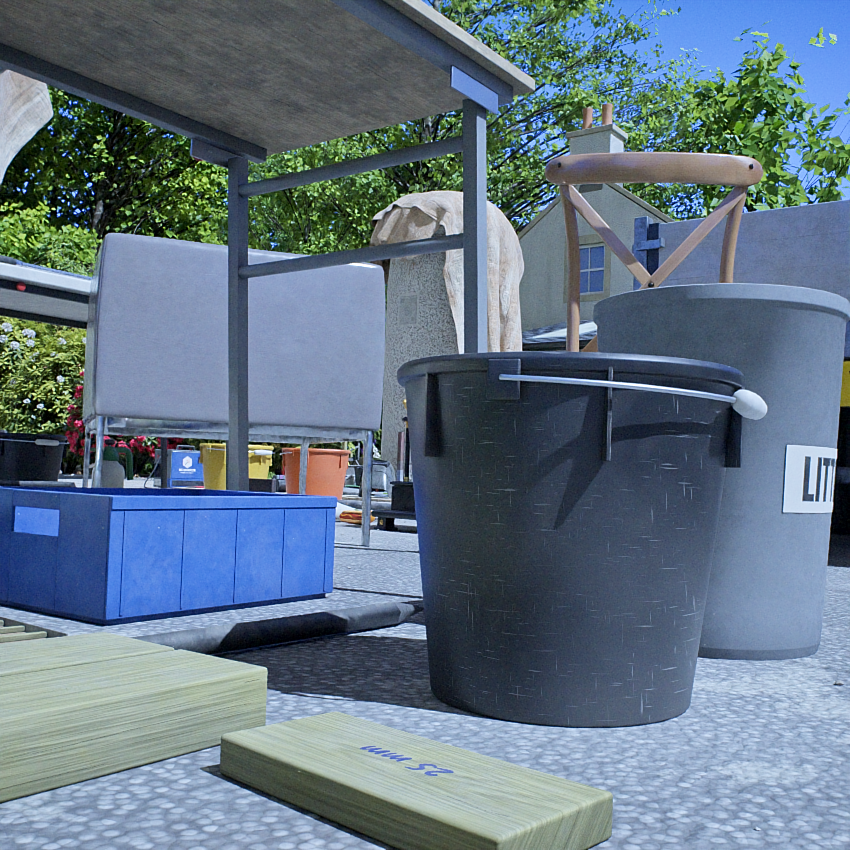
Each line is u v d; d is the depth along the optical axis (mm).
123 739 566
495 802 467
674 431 708
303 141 1709
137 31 1287
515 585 712
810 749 666
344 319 2367
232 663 673
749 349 999
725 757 642
